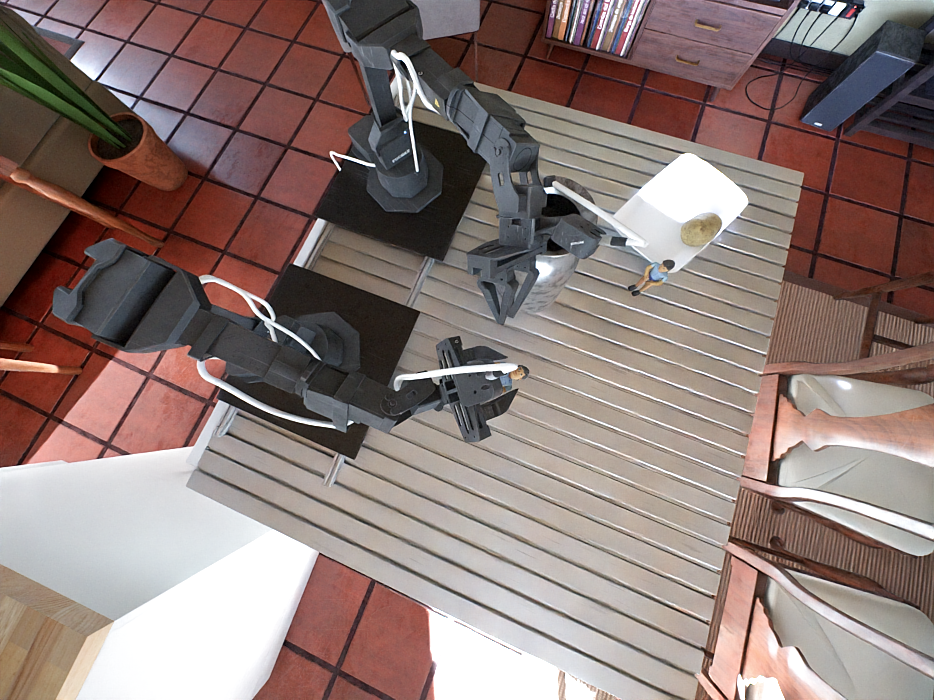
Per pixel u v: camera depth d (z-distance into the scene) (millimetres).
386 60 419
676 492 690
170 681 710
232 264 1662
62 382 1559
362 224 834
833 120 1630
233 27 2031
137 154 1525
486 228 846
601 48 1714
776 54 1805
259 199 1747
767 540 1288
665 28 1522
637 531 677
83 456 1476
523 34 1923
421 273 807
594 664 629
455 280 818
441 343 455
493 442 728
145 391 1532
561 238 340
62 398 1545
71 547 638
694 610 642
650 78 1815
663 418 724
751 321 764
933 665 519
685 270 803
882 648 588
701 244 765
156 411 1509
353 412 364
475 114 359
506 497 701
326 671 1255
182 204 1755
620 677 623
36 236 1578
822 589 828
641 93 1799
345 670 1253
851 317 1470
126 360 1570
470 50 1912
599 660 638
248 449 746
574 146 891
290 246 1672
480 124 347
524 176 384
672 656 627
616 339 768
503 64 1879
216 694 916
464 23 1513
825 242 1560
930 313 1465
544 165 881
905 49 1356
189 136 1855
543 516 690
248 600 921
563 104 1799
